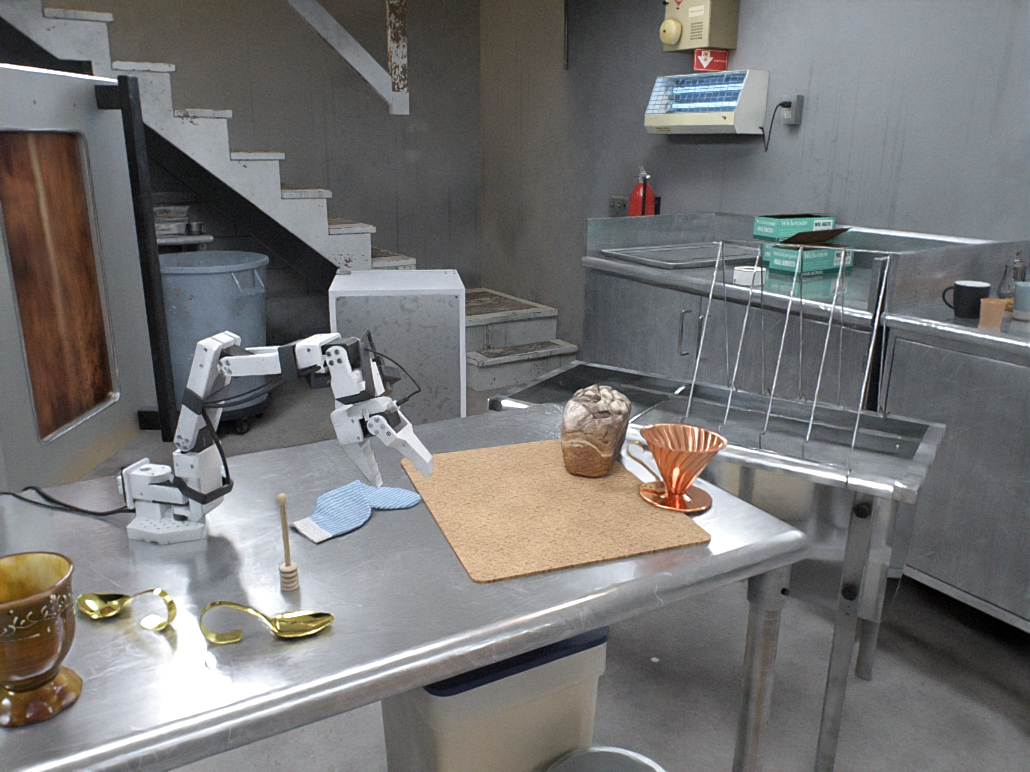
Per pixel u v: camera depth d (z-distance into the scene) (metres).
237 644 0.780
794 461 1.678
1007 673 2.187
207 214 4.611
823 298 2.547
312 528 1.002
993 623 2.415
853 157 3.165
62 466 1.308
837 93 3.182
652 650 2.271
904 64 2.939
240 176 3.829
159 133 3.598
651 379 2.279
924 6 2.848
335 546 0.969
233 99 4.563
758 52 3.466
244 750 1.885
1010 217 2.713
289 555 0.868
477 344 4.750
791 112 3.317
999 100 2.688
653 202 4.035
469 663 0.795
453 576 0.905
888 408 2.356
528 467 1.198
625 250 3.460
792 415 2.081
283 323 4.987
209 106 4.505
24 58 3.964
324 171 4.943
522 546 0.965
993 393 2.096
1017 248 2.552
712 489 1.139
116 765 0.646
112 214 1.444
